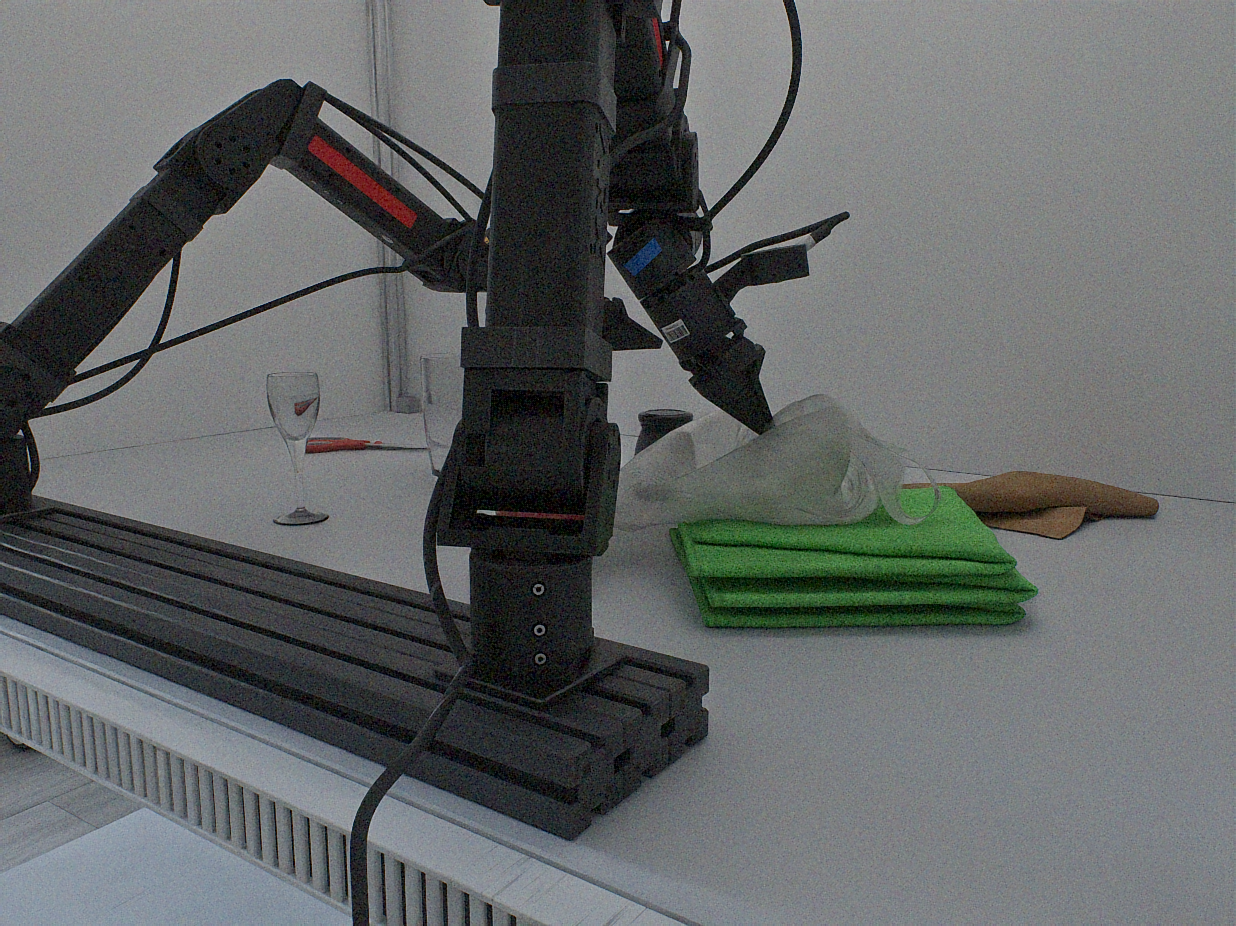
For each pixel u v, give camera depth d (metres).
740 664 0.613
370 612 0.586
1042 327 1.144
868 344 1.264
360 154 0.940
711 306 0.764
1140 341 1.090
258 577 0.657
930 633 0.668
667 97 0.663
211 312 1.461
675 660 0.514
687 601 0.731
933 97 1.174
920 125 1.187
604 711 0.454
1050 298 1.135
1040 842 0.423
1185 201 1.047
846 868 0.403
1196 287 1.053
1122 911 0.378
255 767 0.490
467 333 0.474
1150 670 0.609
